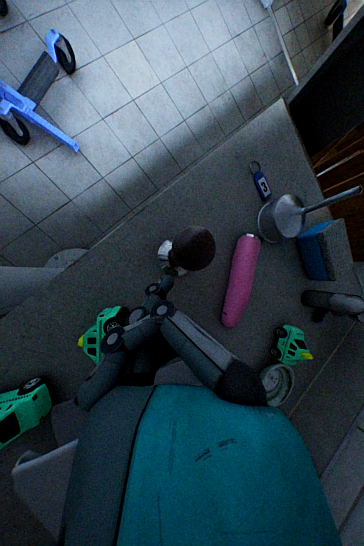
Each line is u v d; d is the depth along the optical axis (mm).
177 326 53
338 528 191
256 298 234
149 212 170
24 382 148
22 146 774
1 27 708
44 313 148
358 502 195
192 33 980
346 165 463
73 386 163
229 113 1119
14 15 718
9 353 142
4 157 756
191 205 185
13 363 144
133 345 57
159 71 941
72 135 835
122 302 170
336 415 251
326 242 210
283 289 251
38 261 843
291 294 258
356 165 448
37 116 718
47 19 756
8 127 684
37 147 793
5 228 784
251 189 210
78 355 161
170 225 179
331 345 313
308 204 249
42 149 800
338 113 1216
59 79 793
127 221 163
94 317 162
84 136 852
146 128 950
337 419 247
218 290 210
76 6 786
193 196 184
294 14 1212
